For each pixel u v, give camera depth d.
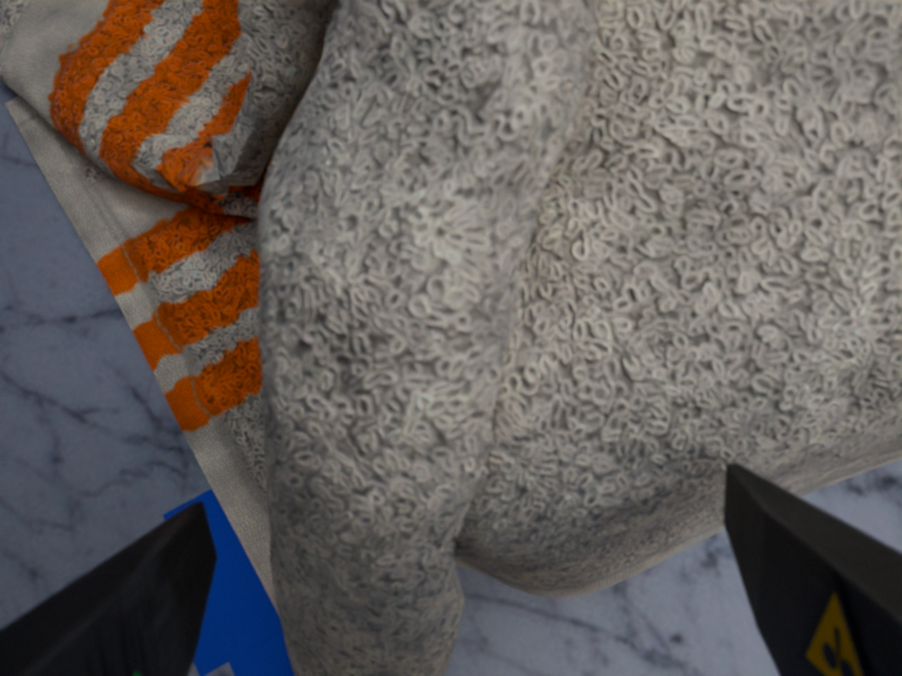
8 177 0.225
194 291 0.213
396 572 0.110
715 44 0.103
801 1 0.100
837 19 0.099
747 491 0.100
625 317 0.111
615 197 0.110
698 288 0.108
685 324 0.109
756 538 0.098
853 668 0.079
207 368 0.209
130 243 0.216
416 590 0.113
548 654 0.197
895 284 0.102
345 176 0.100
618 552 0.149
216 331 0.210
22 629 0.083
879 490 0.201
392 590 0.112
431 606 0.118
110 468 0.209
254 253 0.214
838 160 0.101
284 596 0.140
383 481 0.102
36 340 0.216
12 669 0.076
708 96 0.104
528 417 0.113
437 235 0.094
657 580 0.199
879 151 0.099
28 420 0.212
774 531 0.092
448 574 0.118
